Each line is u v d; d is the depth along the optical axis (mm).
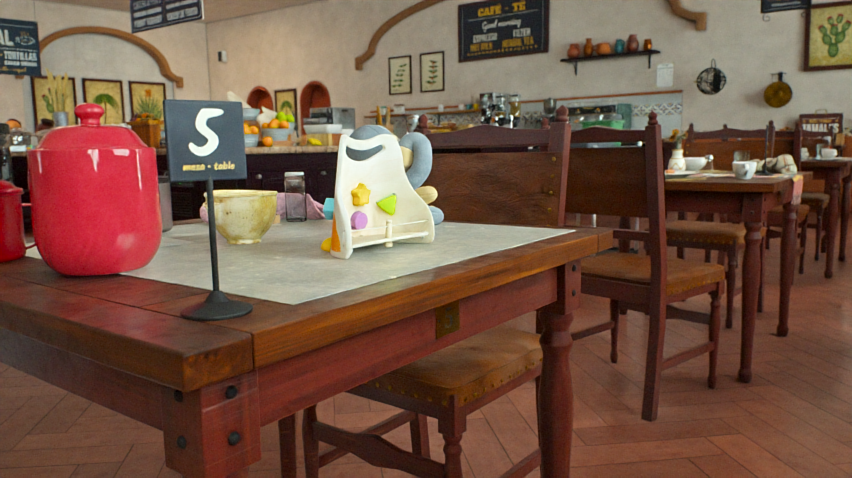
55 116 9301
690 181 2566
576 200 2400
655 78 9227
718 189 2490
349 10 12338
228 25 14403
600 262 2558
